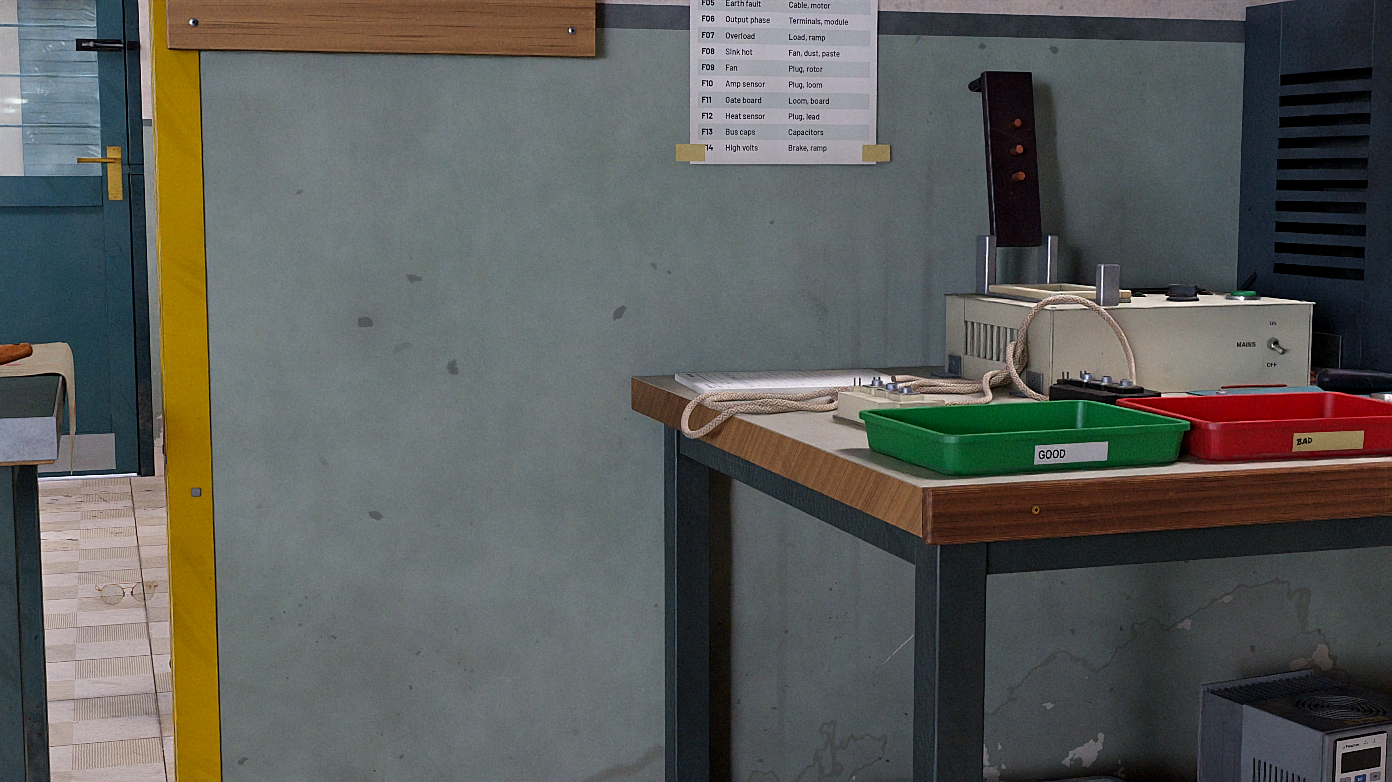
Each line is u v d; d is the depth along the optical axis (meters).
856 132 2.028
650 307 1.985
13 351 1.918
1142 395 1.614
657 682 2.034
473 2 1.873
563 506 1.980
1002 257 2.102
